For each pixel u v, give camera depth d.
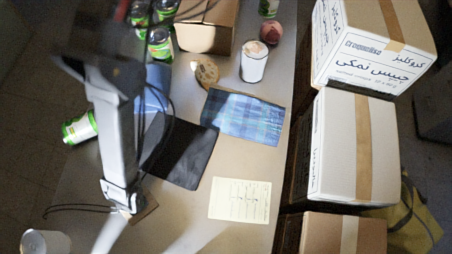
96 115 0.356
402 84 0.631
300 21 2.004
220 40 0.702
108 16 0.244
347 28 0.517
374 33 0.511
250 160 0.631
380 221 0.569
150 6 0.284
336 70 0.662
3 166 1.438
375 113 0.647
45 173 1.434
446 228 1.273
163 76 0.686
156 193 0.593
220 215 0.573
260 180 0.609
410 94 1.722
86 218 0.559
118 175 0.421
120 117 0.348
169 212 0.574
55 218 0.554
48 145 1.517
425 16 1.587
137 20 0.706
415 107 1.641
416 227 1.012
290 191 0.794
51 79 1.746
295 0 0.893
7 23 1.627
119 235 0.546
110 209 0.572
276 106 0.688
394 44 0.512
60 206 0.568
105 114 0.347
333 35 0.603
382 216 1.127
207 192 0.596
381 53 0.552
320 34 0.730
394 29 0.522
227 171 0.619
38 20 2.059
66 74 1.764
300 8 2.078
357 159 0.590
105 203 0.578
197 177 0.602
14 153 1.483
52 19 2.051
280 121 0.667
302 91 0.864
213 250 0.539
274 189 0.600
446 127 1.294
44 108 1.637
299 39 1.913
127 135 0.384
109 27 0.250
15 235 1.246
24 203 1.341
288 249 0.656
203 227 0.561
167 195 0.591
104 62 0.244
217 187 0.601
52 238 0.465
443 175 1.436
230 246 0.543
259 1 0.811
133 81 0.319
